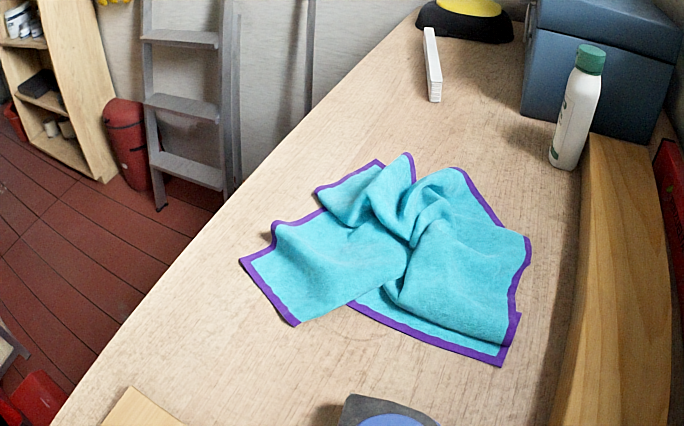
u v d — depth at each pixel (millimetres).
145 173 1672
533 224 395
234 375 261
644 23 421
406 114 564
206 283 331
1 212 1508
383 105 583
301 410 243
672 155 406
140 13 1386
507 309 303
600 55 388
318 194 418
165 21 1364
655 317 250
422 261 326
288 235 349
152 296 313
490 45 789
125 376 243
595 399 204
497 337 279
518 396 248
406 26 863
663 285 274
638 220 341
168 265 1400
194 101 1364
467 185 427
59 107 1548
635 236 324
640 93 474
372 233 368
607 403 199
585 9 446
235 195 427
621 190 378
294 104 1371
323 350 286
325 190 423
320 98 1319
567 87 429
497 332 280
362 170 461
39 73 1827
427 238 339
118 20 1453
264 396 250
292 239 345
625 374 215
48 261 1318
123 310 1202
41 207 1582
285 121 1429
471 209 411
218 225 390
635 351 229
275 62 1299
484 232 367
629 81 472
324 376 267
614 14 433
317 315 303
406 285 310
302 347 287
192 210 1651
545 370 263
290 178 452
